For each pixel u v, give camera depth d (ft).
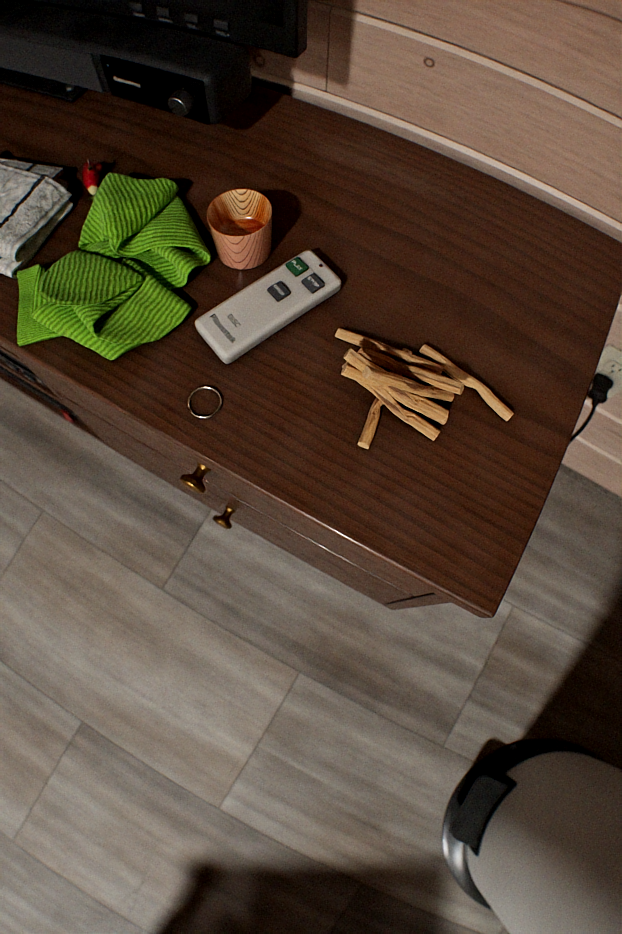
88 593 3.311
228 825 2.900
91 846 2.825
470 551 1.435
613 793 2.114
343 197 1.792
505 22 1.349
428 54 1.586
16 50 1.698
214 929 2.685
